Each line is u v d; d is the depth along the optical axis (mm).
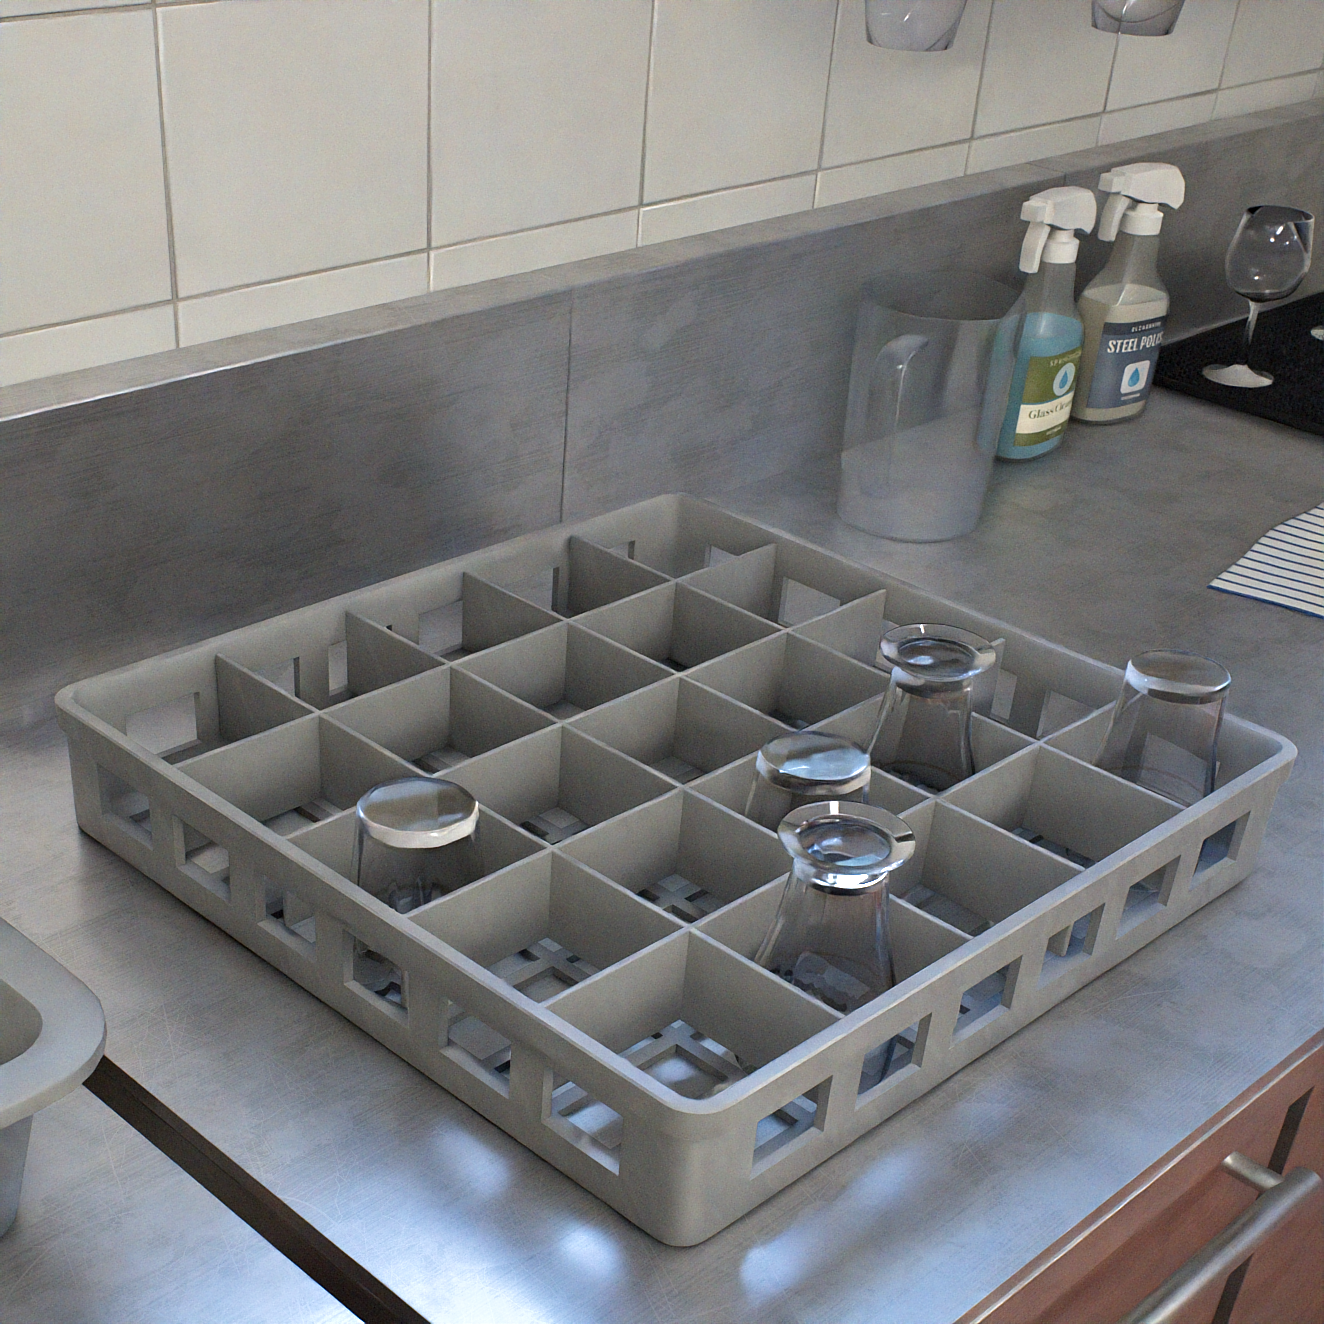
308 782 1152
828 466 1735
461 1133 959
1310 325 2143
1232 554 1614
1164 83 1953
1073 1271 950
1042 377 1715
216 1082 982
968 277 1780
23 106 1130
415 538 1440
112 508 1240
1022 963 1009
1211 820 1092
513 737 1174
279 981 1055
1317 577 1581
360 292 1365
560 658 1263
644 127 1485
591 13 1395
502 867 1060
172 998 1038
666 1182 877
